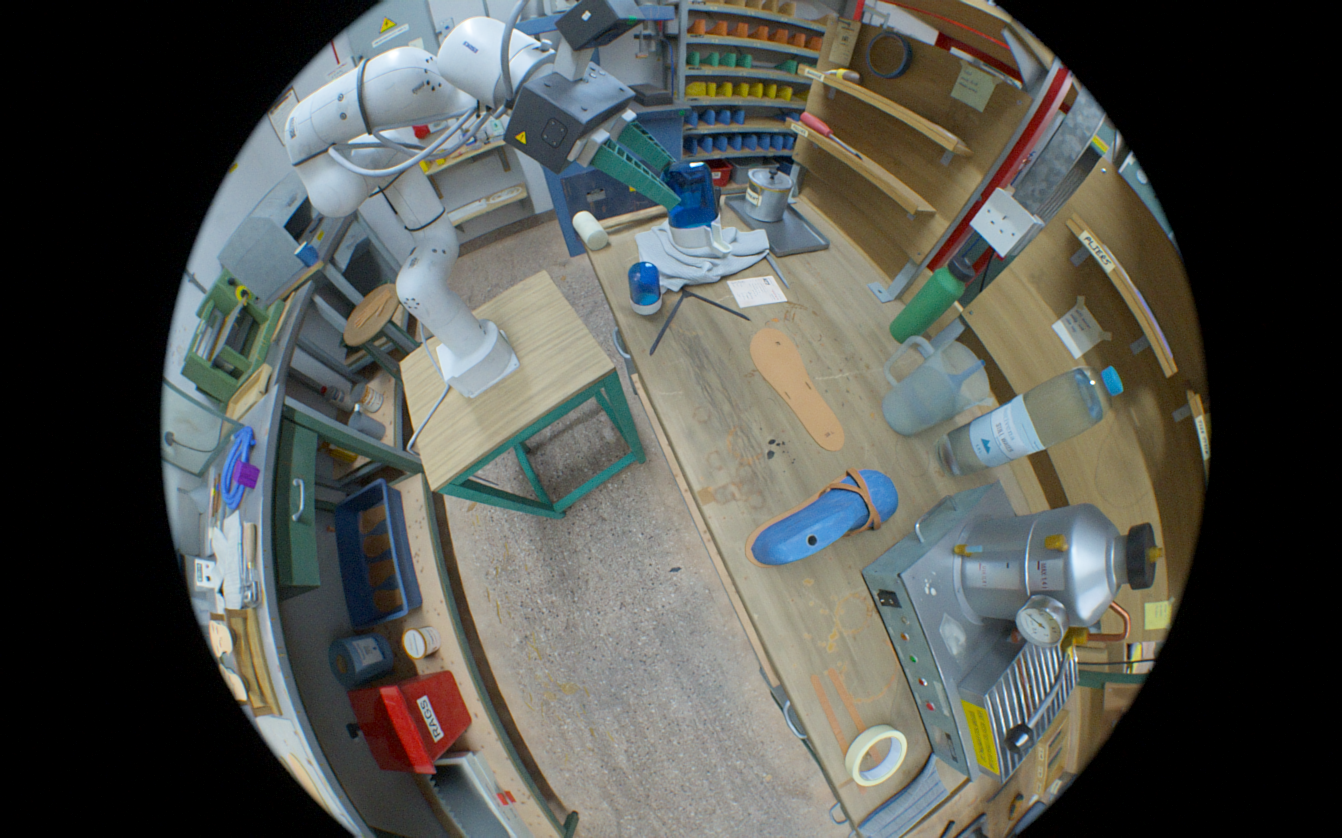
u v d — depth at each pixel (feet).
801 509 1.290
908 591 0.909
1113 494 0.715
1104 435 0.752
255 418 1.235
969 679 0.725
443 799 1.551
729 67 3.792
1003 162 0.852
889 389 1.636
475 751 2.118
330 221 2.619
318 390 3.193
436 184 4.193
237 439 1.099
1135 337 0.490
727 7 2.556
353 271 4.027
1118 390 0.493
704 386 1.582
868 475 1.319
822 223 2.253
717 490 1.389
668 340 1.686
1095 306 0.653
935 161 1.092
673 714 3.038
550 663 3.209
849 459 1.465
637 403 4.628
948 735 0.722
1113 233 0.422
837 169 1.741
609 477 3.814
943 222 1.265
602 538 3.884
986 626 0.829
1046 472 1.211
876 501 1.239
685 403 1.545
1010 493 1.407
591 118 0.560
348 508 2.912
